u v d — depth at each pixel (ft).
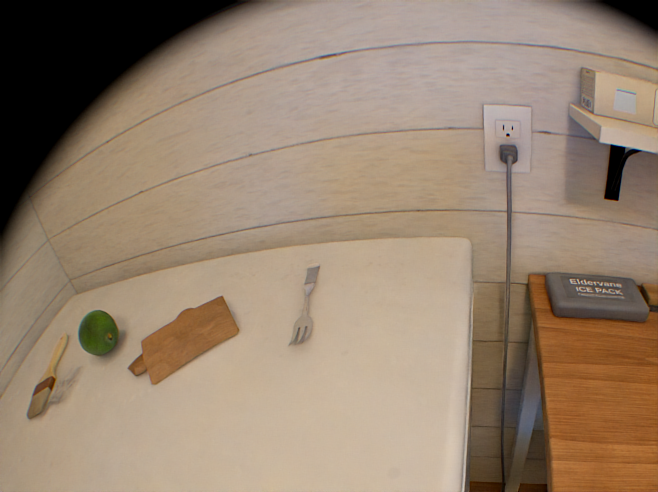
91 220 1.968
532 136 1.563
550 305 2.038
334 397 1.288
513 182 1.791
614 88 1.060
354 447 1.169
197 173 1.800
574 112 1.323
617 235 1.916
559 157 1.627
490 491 4.148
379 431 1.195
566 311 1.924
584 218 1.888
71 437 1.316
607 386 1.686
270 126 1.600
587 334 1.889
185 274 1.974
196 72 1.260
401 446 1.158
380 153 1.737
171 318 1.709
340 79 1.395
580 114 1.244
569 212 1.871
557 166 1.670
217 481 1.134
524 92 1.376
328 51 1.261
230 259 1.981
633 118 1.148
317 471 1.131
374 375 1.329
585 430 1.562
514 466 3.580
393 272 1.688
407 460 1.129
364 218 2.064
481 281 2.345
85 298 2.135
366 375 1.332
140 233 2.117
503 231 2.038
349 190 1.924
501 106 1.446
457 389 1.274
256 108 1.503
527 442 3.269
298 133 1.643
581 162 1.622
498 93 1.403
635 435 1.523
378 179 1.862
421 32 1.172
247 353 1.465
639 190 1.662
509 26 1.093
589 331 1.902
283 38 1.176
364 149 1.721
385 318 1.500
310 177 1.863
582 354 1.810
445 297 1.548
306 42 1.209
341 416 1.240
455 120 1.554
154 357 1.450
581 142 1.532
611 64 1.138
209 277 1.893
